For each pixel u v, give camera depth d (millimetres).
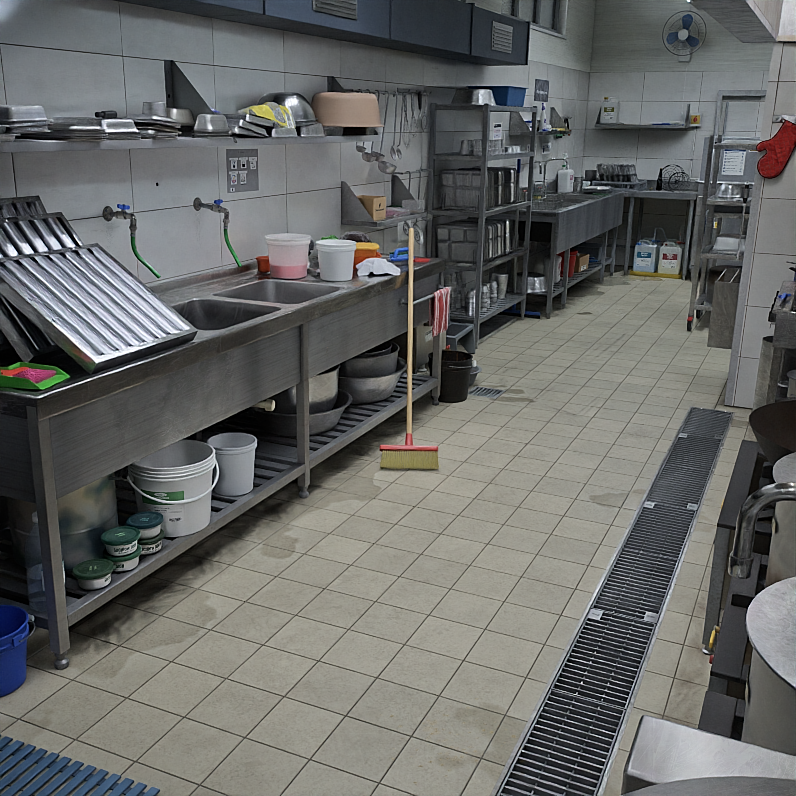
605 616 3097
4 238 2980
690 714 2598
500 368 6155
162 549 3150
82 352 2724
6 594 3170
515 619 3065
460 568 3404
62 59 3323
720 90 9653
